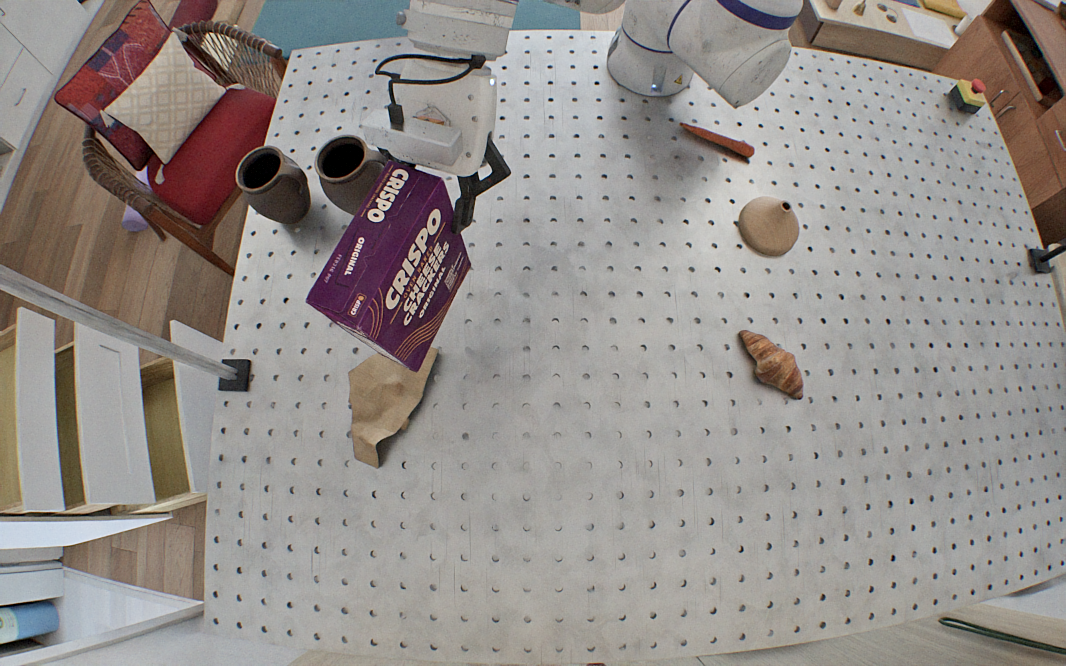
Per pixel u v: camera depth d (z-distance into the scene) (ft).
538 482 2.627
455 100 1.406
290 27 7.435
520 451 2.670
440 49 1.295
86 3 7.831
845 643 3.902
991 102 5.404
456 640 2.412
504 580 2.495
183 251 6.330
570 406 2.731
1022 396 2.703
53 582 4.896
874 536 2.512
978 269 2.947
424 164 1.541
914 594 2.410
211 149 5.015
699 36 2.493
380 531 2.560
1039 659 2.462
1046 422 2.650
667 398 2.737
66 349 3.774
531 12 7.368
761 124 3.229
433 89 1.401
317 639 2.409
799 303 2.878
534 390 2.755
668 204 3.051
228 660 3.555
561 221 3.021
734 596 2.454
